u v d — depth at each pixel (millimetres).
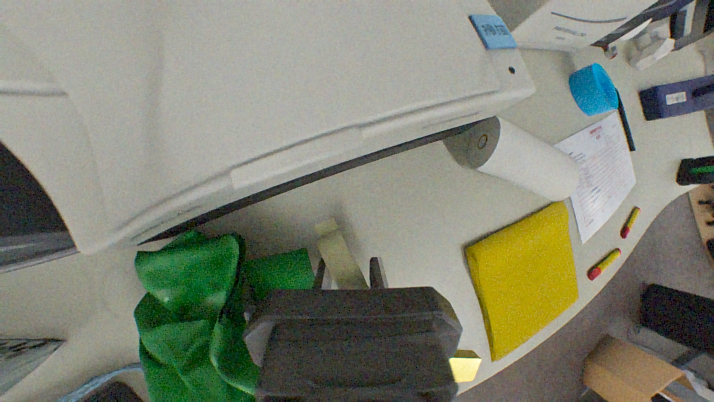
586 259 284
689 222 1632
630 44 345
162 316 180
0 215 97
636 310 1432
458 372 213
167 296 171
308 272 209
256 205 213
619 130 308
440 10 116
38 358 161
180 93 92
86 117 80
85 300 171
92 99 81
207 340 179
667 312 1279
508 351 253
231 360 144
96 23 81
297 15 102
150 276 149
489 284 244
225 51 96
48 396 168
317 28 104
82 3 81
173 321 183
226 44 96
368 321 117
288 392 79
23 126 82
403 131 134
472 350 234
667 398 983
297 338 105
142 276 146
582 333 1240
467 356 219
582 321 1233
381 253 233
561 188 218
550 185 217
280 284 209
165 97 90
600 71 234
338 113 106
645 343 1477
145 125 88
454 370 212
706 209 1673
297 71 103
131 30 84
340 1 106
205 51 94
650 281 1480
